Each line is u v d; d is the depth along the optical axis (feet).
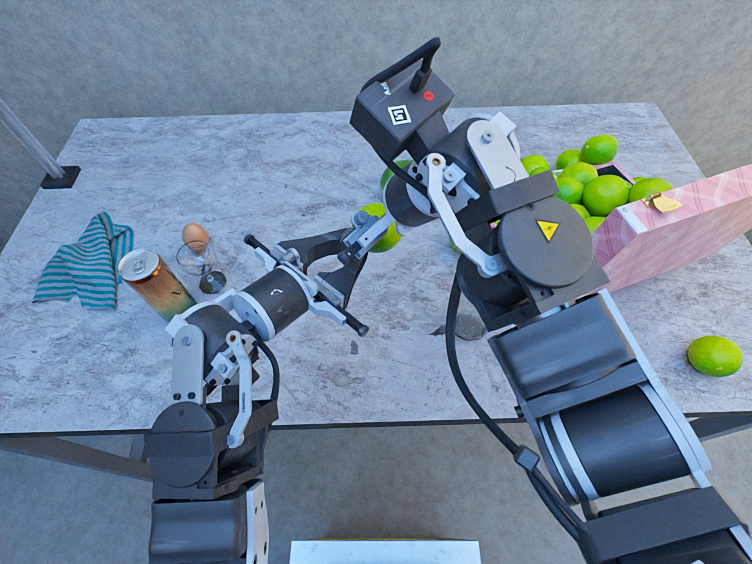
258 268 2.346
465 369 1.996
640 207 1.380
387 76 0.915
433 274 2.305
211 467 0.989
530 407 0.872
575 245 0.813
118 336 2.123
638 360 0.796
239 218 2.559
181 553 0.965
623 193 1.900
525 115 3.083
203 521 0.984
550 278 0.782
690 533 0.659
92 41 2.872
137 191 2.704
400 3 2.742
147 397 1.944
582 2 2.782
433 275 2.301
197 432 0.975
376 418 1.874
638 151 2.843
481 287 0.949
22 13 2.704
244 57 3.010
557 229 0.817
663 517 0.688
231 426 1.029
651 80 3.297
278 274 1.266
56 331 2.144
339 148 2.909
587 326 0.783
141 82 3.142
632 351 0.758
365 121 0.953
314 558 2.453
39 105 3.272
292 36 2.896
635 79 3.284
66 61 2.983
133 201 2.654
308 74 3.140
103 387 1.974
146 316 2.185
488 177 0.841
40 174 3.878
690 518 0.673
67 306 2.227
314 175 2.761
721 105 3.524
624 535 0.692
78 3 2.667
